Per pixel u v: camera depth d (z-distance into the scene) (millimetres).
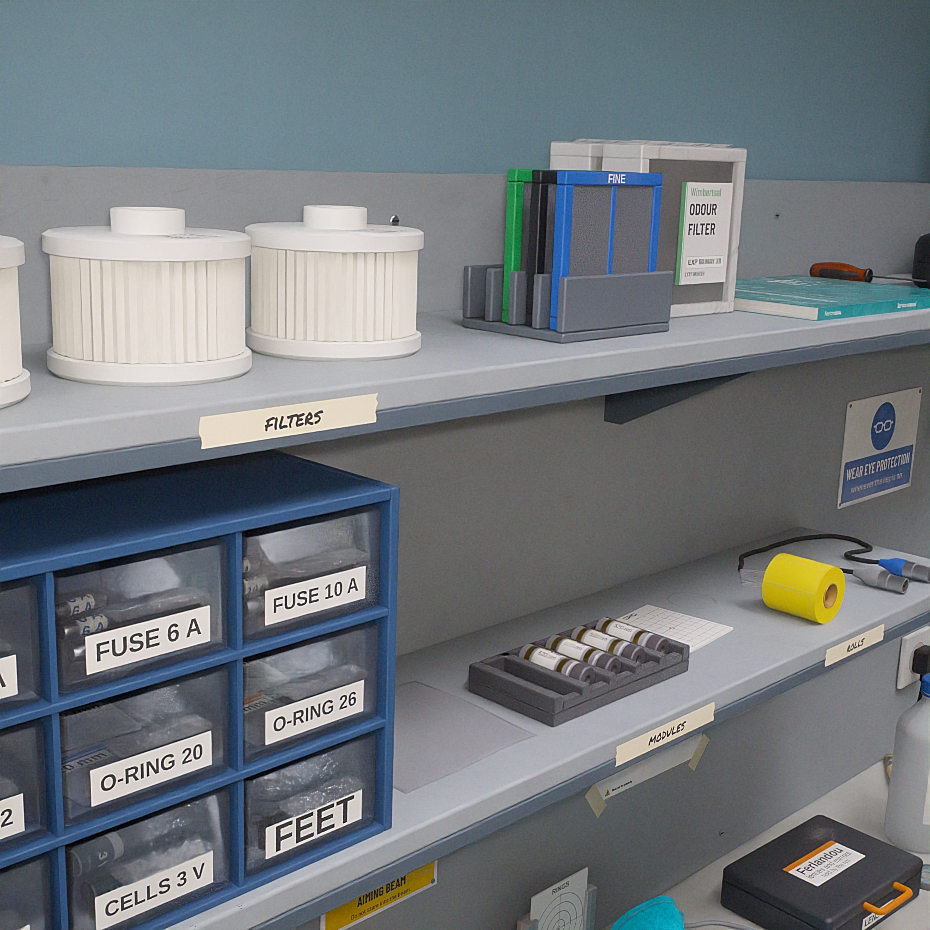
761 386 1584
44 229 897
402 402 826
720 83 1470
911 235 1779
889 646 1981
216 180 987
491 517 1282
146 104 974
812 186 1579
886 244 1735
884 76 1720
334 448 1121
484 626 1306
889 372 1811
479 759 1019
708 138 1474
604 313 1023
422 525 1215
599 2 1303
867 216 1685
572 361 936
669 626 1318
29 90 909
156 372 760
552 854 1464
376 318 884
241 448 742
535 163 1283
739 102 1503
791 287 1386
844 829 1719
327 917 1223
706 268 1199
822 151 1648
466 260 1189
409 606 1224
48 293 908
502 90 1232
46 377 780
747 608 1387
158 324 758
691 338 1052
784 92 1563
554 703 1075
